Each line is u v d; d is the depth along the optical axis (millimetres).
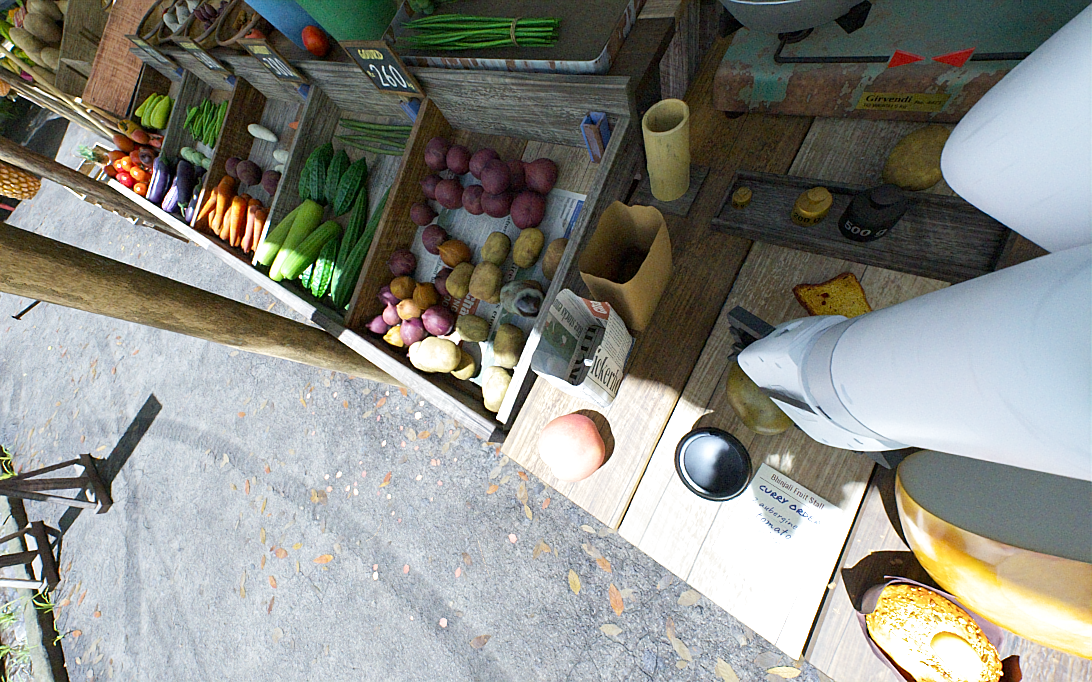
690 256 505
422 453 1536
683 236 518
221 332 616
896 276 411
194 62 1282
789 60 421
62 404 2873
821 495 379
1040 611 247
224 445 2031
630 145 573
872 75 415
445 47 692
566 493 473
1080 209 131
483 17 649
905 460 331
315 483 1706
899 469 323
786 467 396
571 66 552
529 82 579
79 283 476
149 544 2010
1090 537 242
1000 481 292
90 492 2288
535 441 510
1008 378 113
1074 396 104
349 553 1524
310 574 1566
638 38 555
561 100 579
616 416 478
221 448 2033
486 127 751
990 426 124
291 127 1124
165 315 552
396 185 767
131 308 521
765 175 475
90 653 1919
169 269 2917
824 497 378
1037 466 126
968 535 259
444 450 1498
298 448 1815
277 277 914
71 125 5282
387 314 780
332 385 1859
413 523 1454
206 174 1271
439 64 697
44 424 2877
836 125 485
